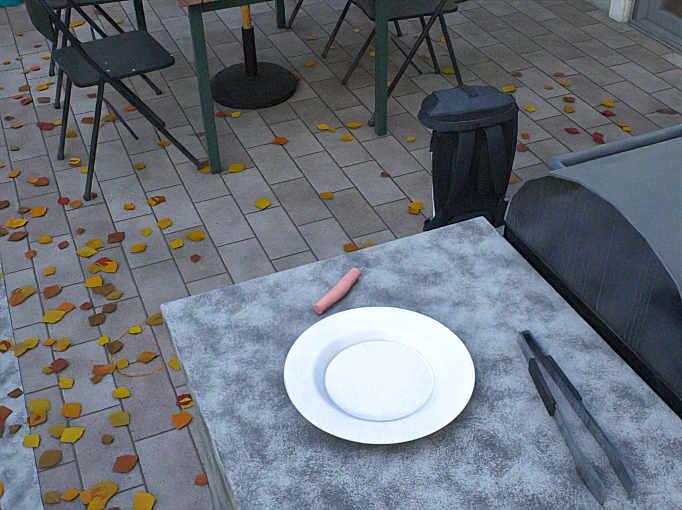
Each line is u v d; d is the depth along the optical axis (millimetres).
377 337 1282
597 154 1551
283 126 3650
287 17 4594
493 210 2943
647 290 1176
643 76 3960
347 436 1113
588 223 1266
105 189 3286
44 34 2905
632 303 1215
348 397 1192
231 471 1102
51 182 3333
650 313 1183
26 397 2434
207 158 3454
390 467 1102
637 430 1143
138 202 3211
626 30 4376
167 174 3363
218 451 1129
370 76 4013
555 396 1194
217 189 3271
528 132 3571
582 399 1189
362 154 3456
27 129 3671
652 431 1141
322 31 4438
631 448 1119
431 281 1398
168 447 2281
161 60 3130
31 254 2960
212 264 2904
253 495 1072
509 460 1108
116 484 2189
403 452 1121
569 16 4533
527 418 1163
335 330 1278
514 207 1457
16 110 3811
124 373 2503
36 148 3542
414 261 1441
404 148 3487
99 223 3107
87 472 2221
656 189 1222
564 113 3695
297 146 3516
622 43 4252
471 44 4276
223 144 3540
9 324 2677
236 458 1119
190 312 1349
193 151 3499
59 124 3701
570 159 1534
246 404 1193
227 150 3501
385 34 3301
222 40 4371
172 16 4635
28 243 3019
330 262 1443
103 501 2143
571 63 4083
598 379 1218
